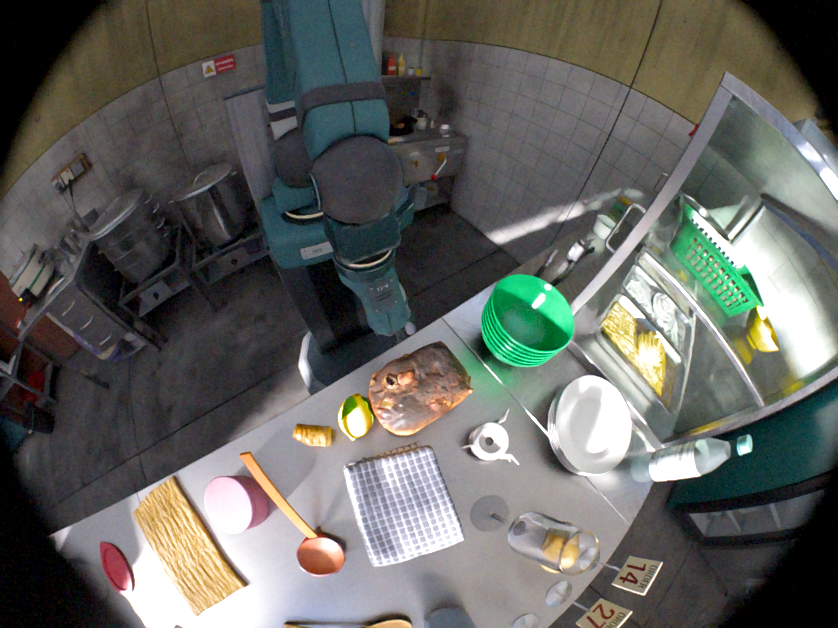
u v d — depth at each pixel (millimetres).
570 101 962
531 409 445
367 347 1117
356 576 238
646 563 148
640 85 619
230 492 245
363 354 1094
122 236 653
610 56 629
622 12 407
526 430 419
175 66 545
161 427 859
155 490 219
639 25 401
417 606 211
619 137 874
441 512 275
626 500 320
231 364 1196
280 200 380
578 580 226
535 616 185
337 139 148
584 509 320
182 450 833
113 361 938
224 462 309
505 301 488
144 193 743
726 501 416
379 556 225
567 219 1406
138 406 868
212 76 764
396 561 227
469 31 1065
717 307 764
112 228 581
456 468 372
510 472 371
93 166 497
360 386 442
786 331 383
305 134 154
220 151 1171
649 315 564
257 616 139
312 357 1052
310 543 254
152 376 1010
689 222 255
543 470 373
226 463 309
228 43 664
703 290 819
